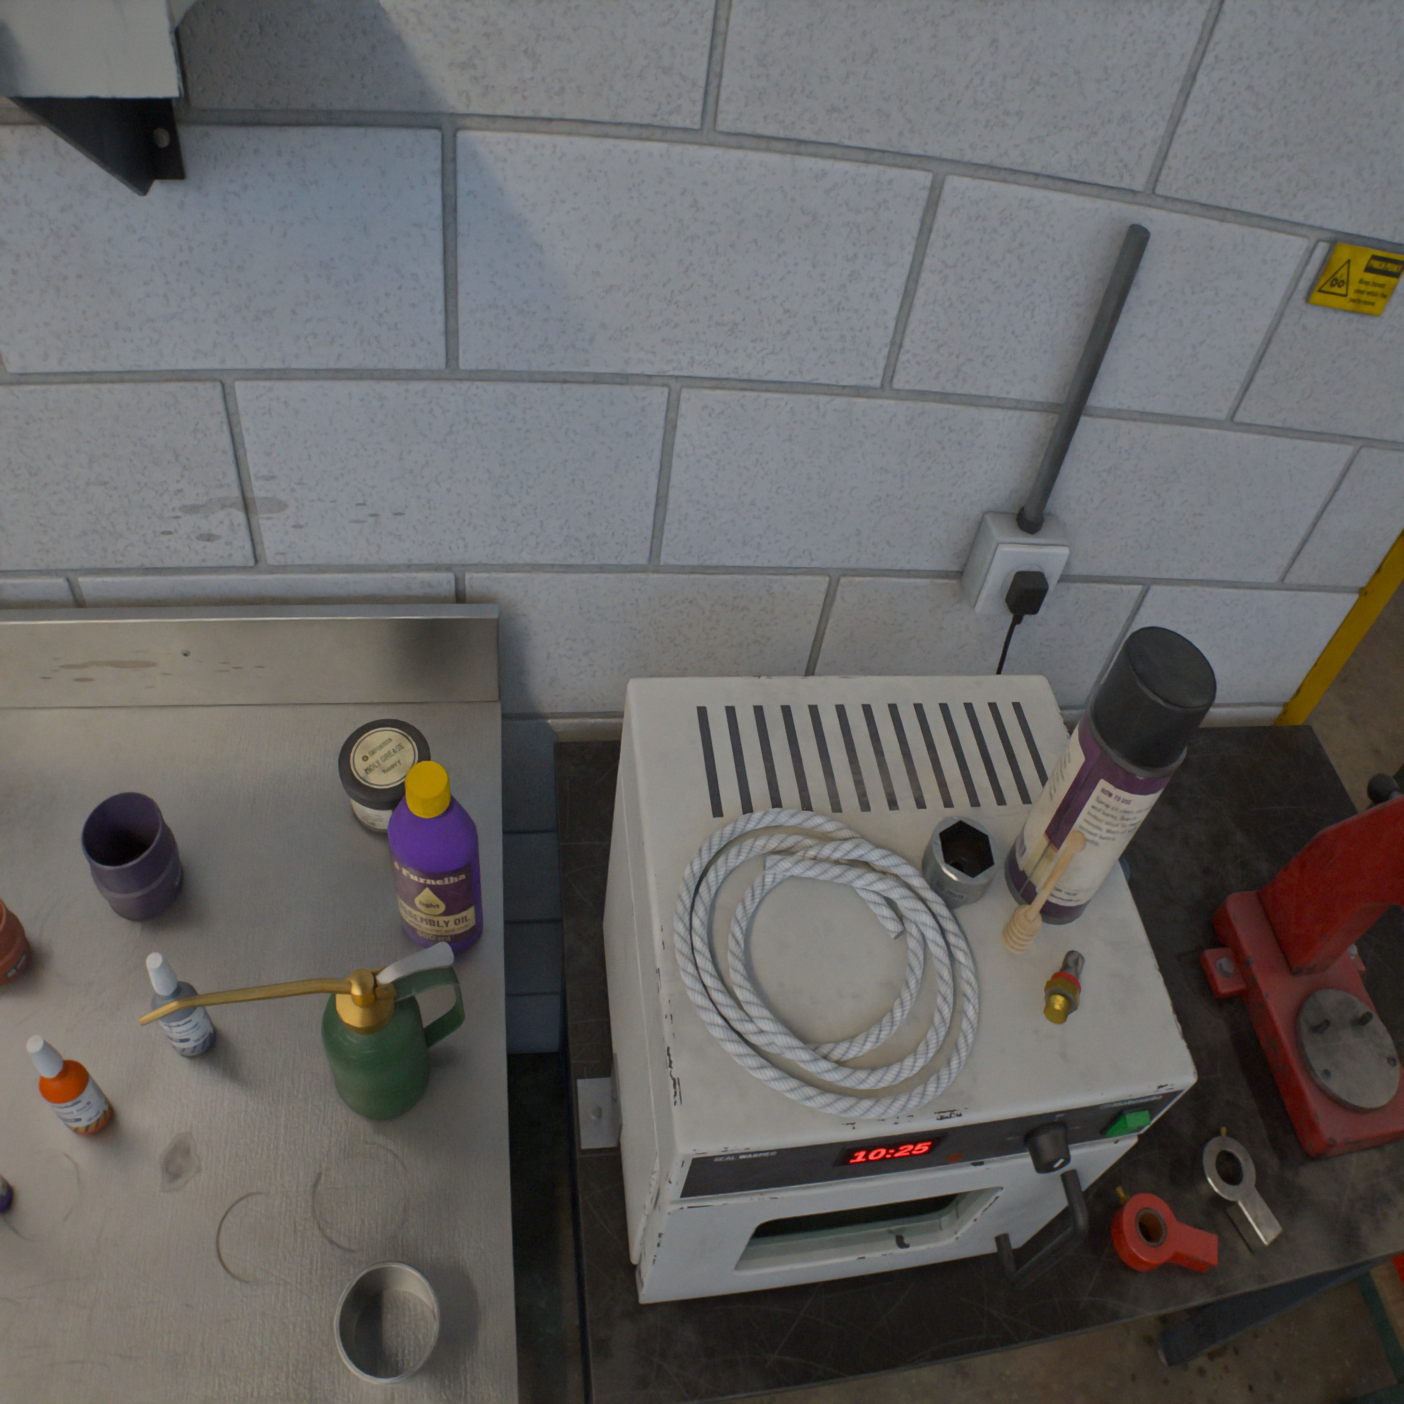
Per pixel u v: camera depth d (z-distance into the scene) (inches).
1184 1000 41.93
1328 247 34.61
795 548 41.55
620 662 44.60
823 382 36.28
